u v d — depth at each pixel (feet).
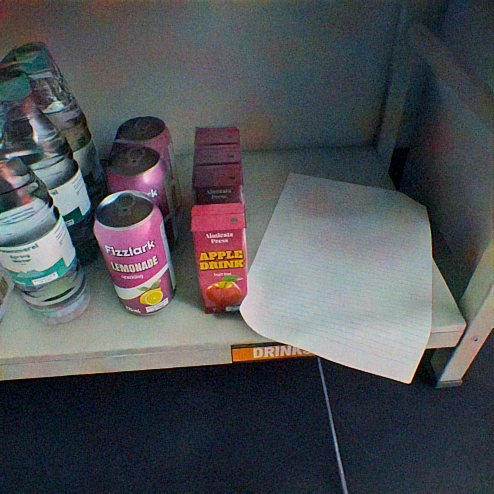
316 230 1.866
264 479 1.555
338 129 2.297
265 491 1.527
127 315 1.561
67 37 1.889
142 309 1.498
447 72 1.595
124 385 1.828
